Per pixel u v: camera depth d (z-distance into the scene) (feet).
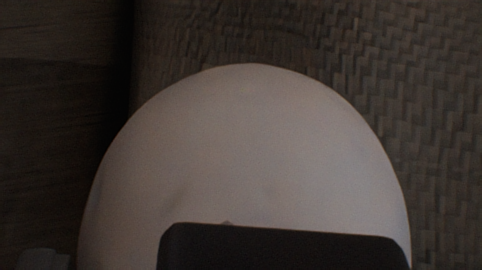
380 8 1.269
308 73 1.320
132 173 0.787
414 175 1.260
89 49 1.672
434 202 1.255
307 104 0.784
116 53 1.701
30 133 1.626
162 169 0.777
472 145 1.241
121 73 1.710
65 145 1.663
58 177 1.662
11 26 1.591
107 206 0.793
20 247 1.635
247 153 0.766
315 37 1.311
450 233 1.253
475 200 1.243
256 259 0.499
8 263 1.626
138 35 1.608
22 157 1.622
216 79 0.803
